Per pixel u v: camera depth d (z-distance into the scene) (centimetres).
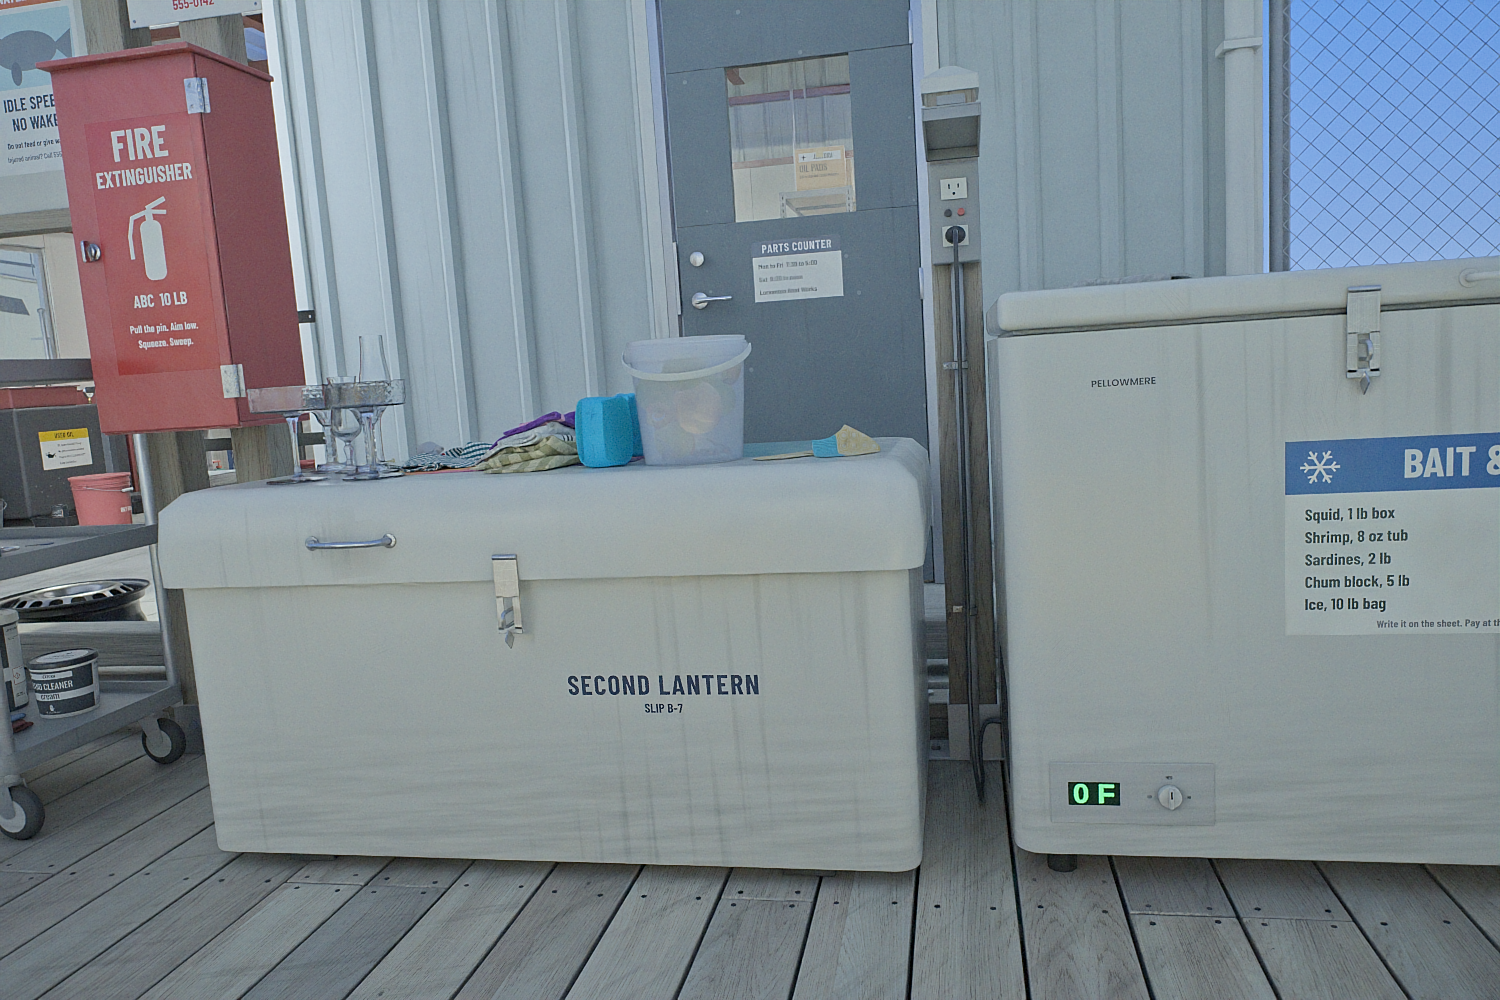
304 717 171.8
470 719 166.1
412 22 372.4
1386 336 135.7
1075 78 333.9
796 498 149.4
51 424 738.5
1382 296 134.9
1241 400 140.0
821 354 358.7
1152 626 146.2
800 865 158.9
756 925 149.2
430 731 167.7
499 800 167.1
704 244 361.1
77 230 199.6
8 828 194.4
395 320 386.7
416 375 390.5
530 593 161.2
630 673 159.9
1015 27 334.2
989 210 344.2
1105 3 326.9
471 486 161.0
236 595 171.1
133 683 234.7
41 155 227.5
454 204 378.1
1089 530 146.1
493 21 364.2
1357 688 142.2
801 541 149.6
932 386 352.7
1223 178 329.7
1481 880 148.4
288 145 384.3
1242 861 158.2
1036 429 145.6
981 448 195.8
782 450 181.6
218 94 196.9
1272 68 323.5
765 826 159.1
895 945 141.8
